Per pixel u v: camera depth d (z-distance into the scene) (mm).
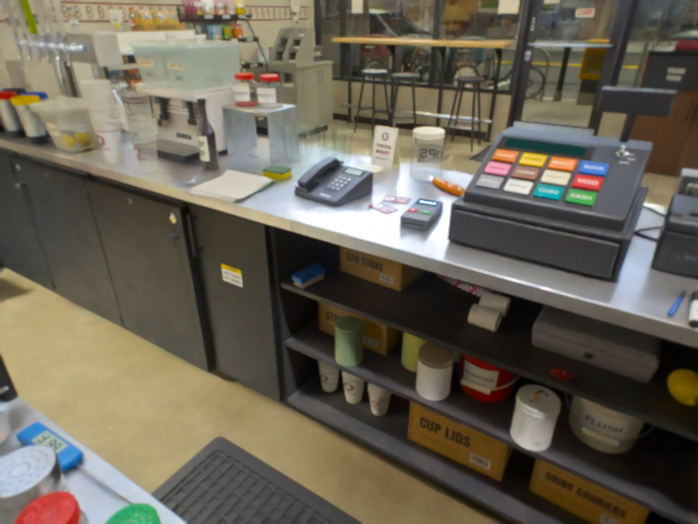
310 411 1879
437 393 1527
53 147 2141
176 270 1912
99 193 2000
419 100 6413
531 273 1132
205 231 1759
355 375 1663
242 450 1807
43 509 485
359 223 1398
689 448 1386
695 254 1086
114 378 2167
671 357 1332
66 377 2176
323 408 1893
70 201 2165
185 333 2073
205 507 1606
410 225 1361
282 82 5851
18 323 2548
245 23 5919
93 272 2326
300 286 1666
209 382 2140
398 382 1614
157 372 2200
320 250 1854
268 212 1474
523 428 1357
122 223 1996
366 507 1606
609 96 1227
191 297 1931
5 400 769
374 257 1642
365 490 1662
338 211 1482
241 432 1887
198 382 2140
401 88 6487
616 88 1215
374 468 1740
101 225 2099
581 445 1388
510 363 1304
